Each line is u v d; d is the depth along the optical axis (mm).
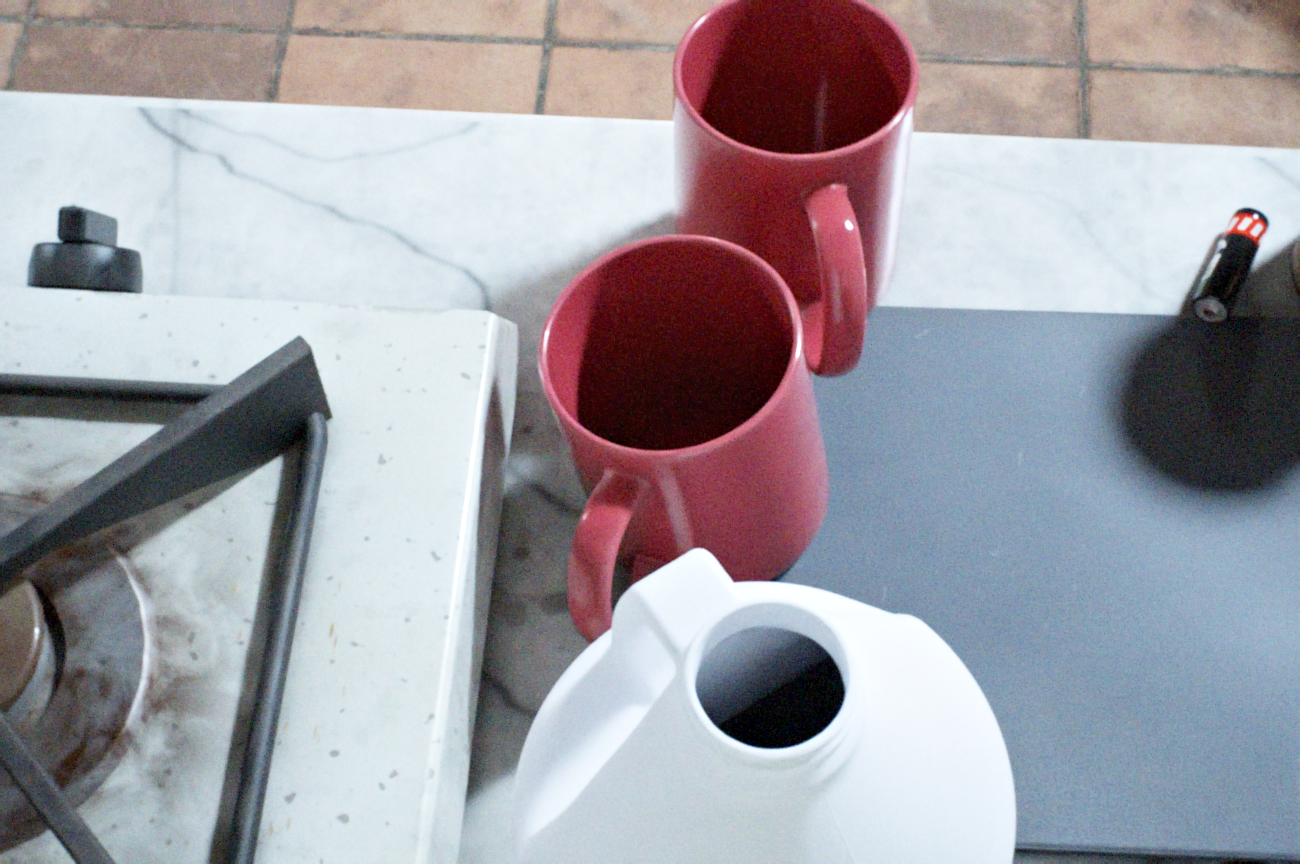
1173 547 701
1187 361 739
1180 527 705
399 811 583
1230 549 701
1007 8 1979
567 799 497
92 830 583
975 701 485
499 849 658
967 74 1940
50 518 588
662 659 504
